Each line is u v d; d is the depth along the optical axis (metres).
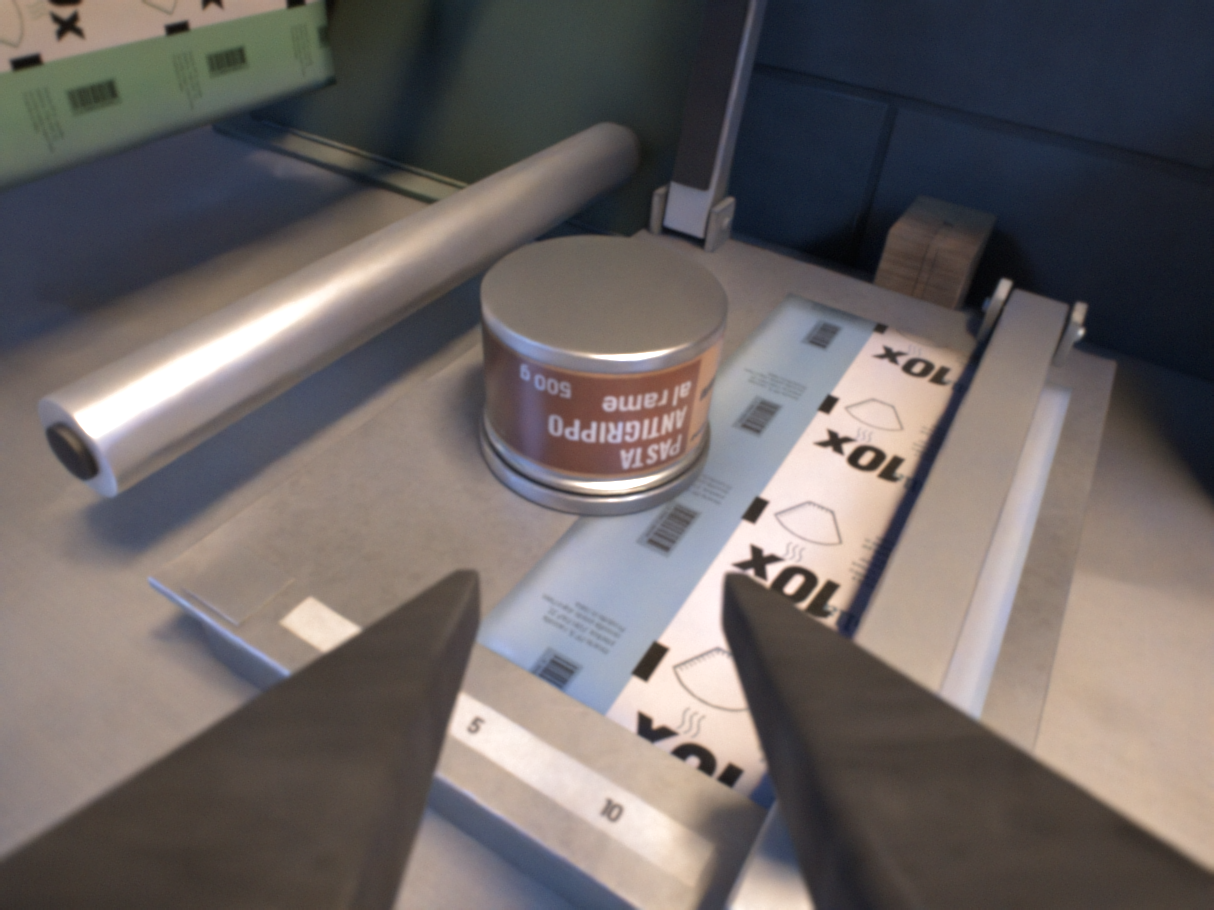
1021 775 0.081
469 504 0.334
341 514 0.325
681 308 0.314
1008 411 0.363
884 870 0.069
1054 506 0.355
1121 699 0.340
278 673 0.271
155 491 0.397
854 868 0.071
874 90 0.565
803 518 0.339
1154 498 0.441
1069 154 0.523
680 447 0.330
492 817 0.239
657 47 0.526
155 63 0.470
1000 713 0.273
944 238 0.510
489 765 0.248
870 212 0.611
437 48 0.616
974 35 0.516
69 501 0.389
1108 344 0.571
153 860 0.067
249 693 0.317
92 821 0.072
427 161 0.681
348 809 0.075
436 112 0.649
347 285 0.378
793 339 0.446
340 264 0.383
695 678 0.277
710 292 0.325
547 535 0.323
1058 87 0.507
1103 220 0.532
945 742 0.087
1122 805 0.303
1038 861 0.069
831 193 0.619
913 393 0.414
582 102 0.576
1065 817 0.075
